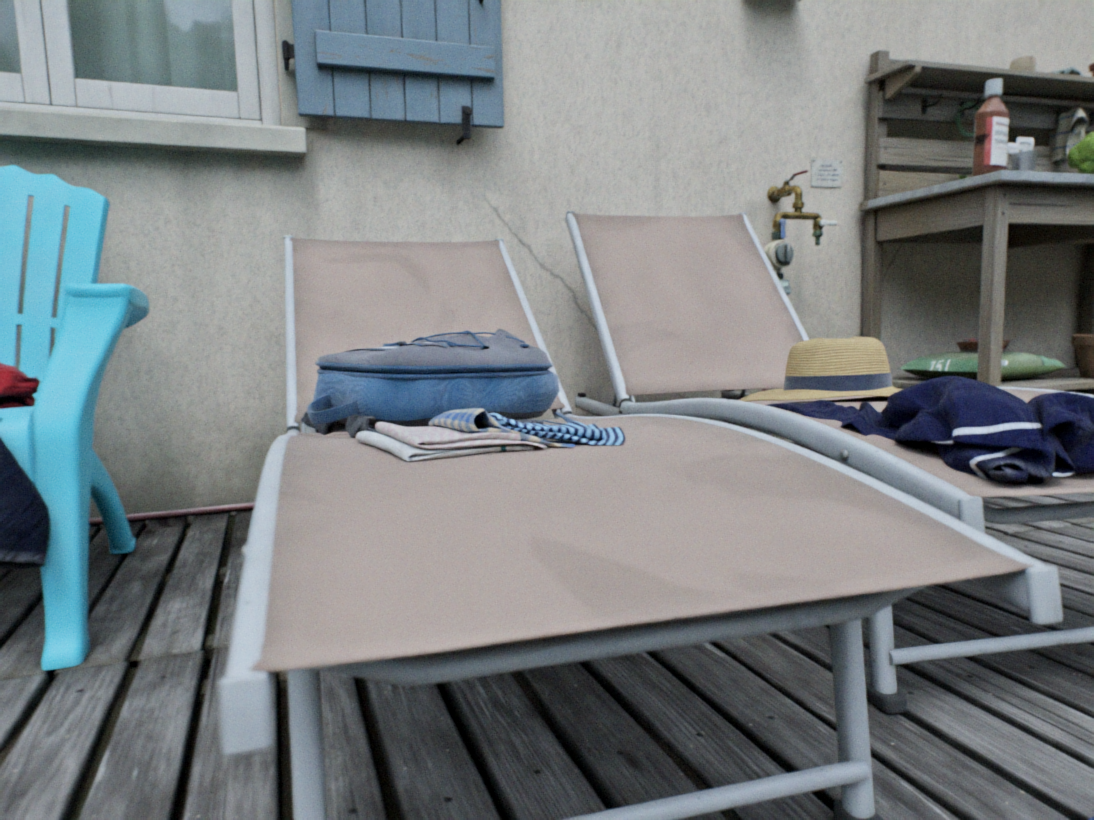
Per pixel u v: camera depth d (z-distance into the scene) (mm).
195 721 1016
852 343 1384
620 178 2364
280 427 2102
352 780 819
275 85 2160
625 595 518
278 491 668
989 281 2209
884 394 1294
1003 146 2220
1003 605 1277
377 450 879
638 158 2377
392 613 484
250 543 556
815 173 2589
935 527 619
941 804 773
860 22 2595
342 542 577
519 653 513
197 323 2012
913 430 911
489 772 843
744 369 1914
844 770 698
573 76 2285
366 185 2119
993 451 845
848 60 2594
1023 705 949
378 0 2014
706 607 498
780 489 711
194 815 770
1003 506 1940
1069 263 3006
